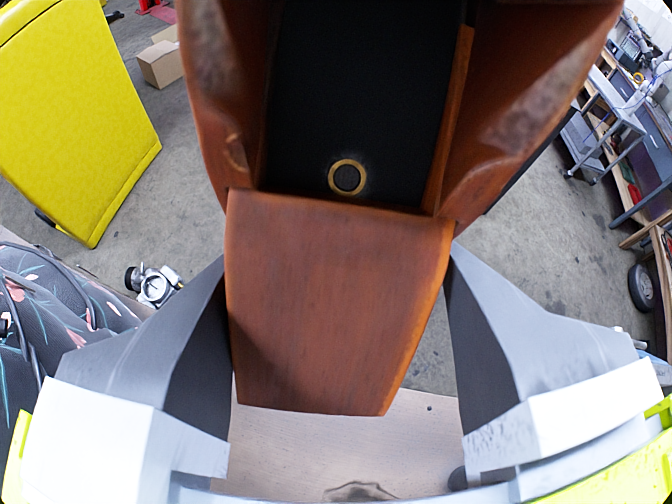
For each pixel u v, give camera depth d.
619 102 1.357
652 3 1.112
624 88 1.559
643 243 1.733
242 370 0.082
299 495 0.290
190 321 0.064
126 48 2.280
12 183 0.721
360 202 0.075
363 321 0.078
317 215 0.071
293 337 0.079
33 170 0.803
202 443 0.057
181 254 1.390
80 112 0.947
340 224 0.072
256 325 0.077
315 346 0.080
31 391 0.125
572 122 1.807
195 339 0.063
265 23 0.057
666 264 1.188
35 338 0.153
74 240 1.350
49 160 0.875
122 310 0.311
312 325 0.078
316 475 0.304
